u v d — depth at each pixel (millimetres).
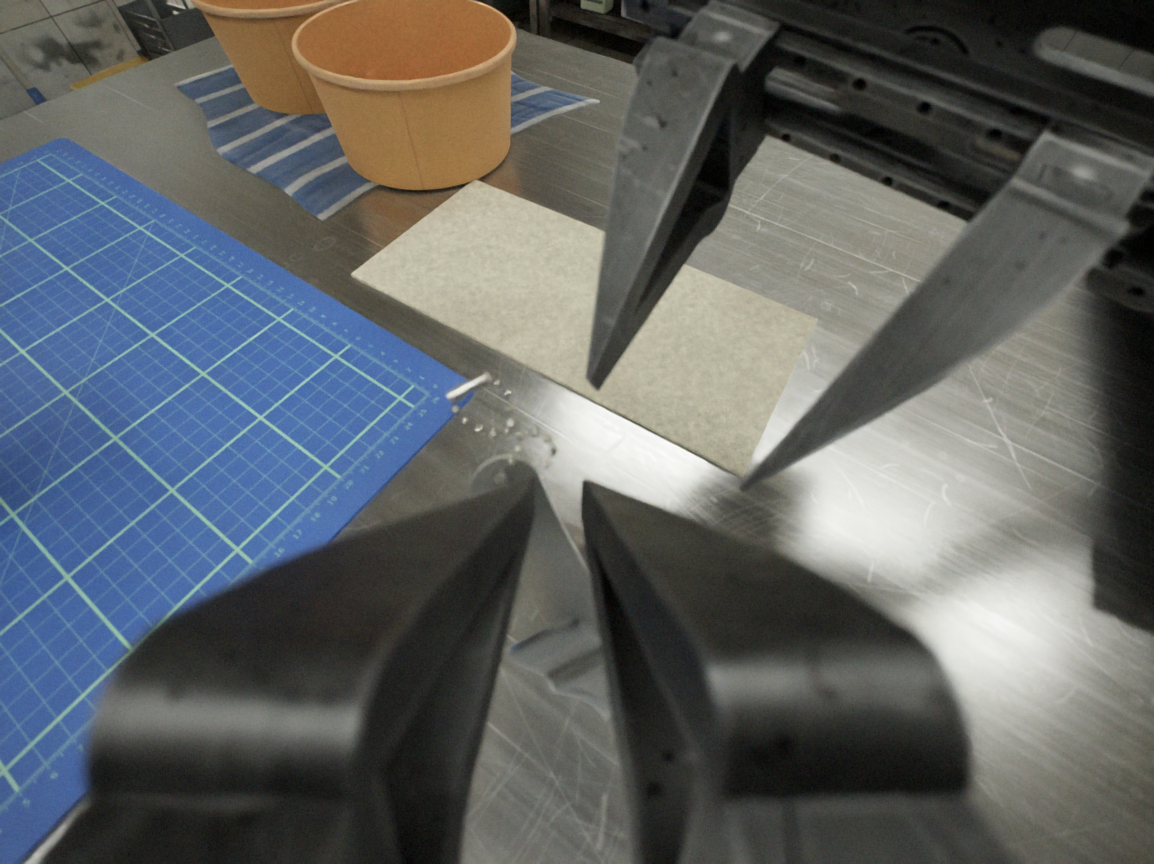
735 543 65
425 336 291
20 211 342
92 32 1651
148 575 210
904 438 262
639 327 136
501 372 278
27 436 245
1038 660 204
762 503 239
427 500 235
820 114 132
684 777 64
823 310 312
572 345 287
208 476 236
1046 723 191
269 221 345
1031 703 195
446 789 62
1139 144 89
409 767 64
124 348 277
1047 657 204
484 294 308
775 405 268
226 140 397
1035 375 289
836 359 291
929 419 269
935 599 217
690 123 107
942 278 90
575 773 179
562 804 174
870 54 107
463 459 248
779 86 136
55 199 350
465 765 66
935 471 252
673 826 61
